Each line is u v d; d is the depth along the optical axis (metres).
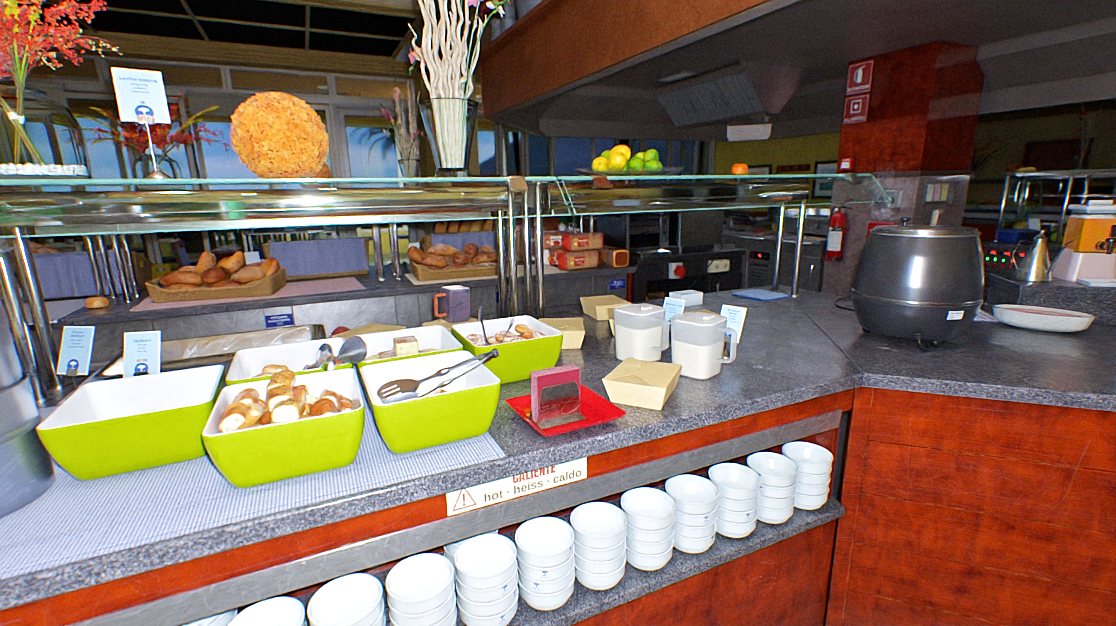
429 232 7.431
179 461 0.992
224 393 1.031
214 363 1.373
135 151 6.117
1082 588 1.371
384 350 1.438
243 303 2.592
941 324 1.546
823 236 4.999
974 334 1.735
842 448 2.080
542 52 2.786
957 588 1.476
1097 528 1.329
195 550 0.788
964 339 1.682
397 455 1.007
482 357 1.170
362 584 1.051
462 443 1.049
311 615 0.971
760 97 4.302
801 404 1.365
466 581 1.053
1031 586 1.411
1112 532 1.321
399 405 0.959
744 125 6.097
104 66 5.854
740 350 1.610
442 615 1.017
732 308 1.544
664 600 1.305
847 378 1.376
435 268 3.156
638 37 2.019
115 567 0.749
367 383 1.160
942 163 4.016
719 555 1.316
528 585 1.128
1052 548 1.373
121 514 0.840
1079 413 1.286
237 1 4.620
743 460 1.764
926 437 1.413
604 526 1.259
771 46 3.771
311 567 0.899
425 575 1.101
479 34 1.348
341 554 0.914
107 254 2.741
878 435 1.452
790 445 1.553
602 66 2.273
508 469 0.992
